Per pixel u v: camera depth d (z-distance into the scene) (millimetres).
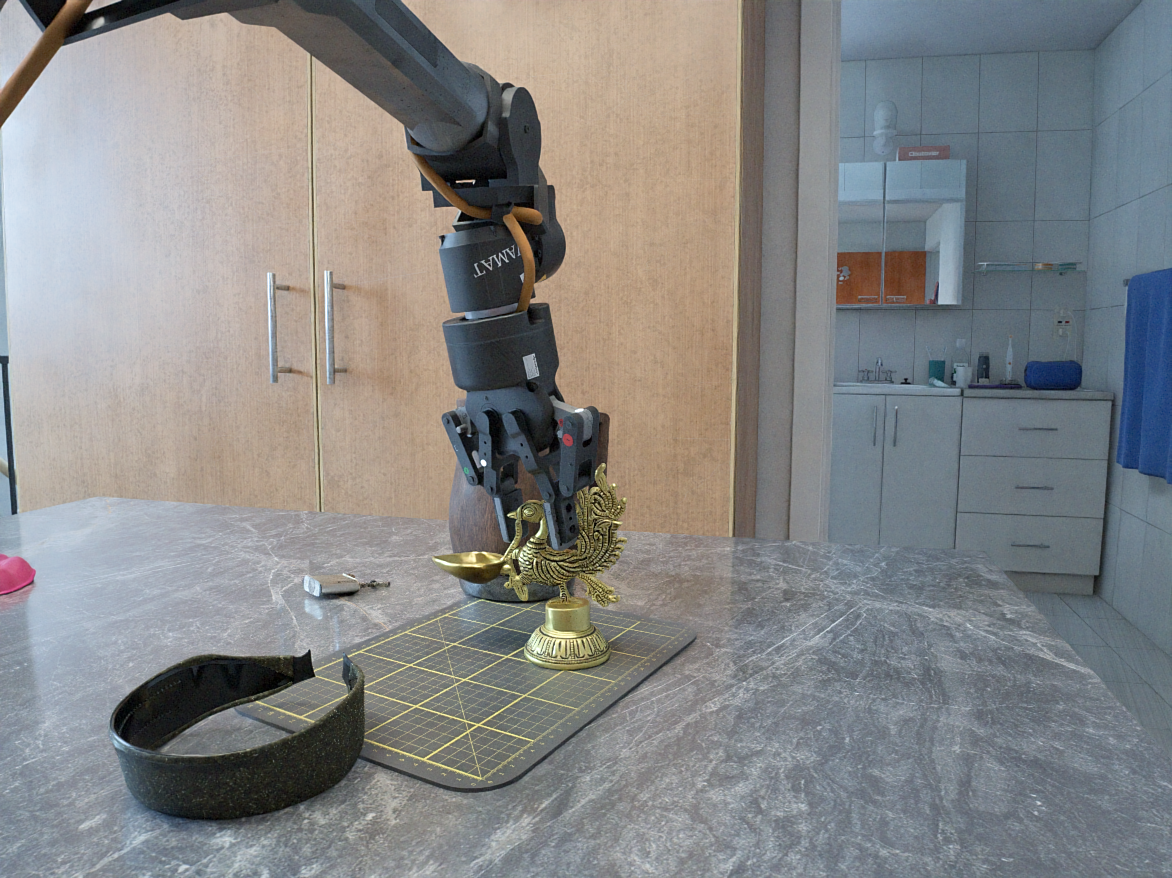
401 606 727
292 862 359
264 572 831
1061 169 3577
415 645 625
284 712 505
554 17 1125
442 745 466
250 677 504
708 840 379
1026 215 3633
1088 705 519
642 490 1160
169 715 470
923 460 3416
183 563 861
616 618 691
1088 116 3526
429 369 1224
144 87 1304
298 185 1249
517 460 610
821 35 1597
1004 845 370
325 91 1223
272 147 1254
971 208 3689
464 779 429
